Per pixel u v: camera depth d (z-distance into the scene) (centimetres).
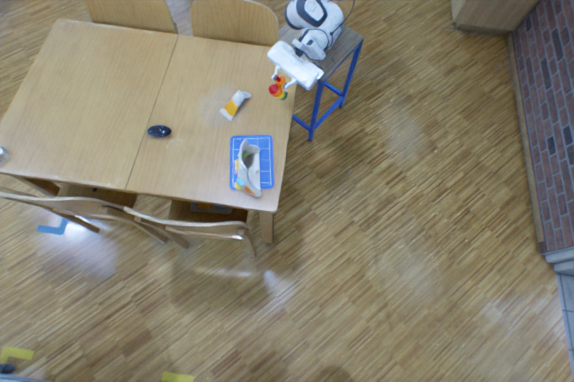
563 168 192.9
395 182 216.1
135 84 149.3
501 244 202.9
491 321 186.0
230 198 130.5
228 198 130.4
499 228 206.7
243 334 179.3
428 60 255.9
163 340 177.0
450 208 210.6
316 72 115.3
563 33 207.4
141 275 189.1
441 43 262.9
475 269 196.6
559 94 203.9
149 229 171.3
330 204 208.9
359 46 182.5
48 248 193.0
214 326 180.4
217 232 135.9
